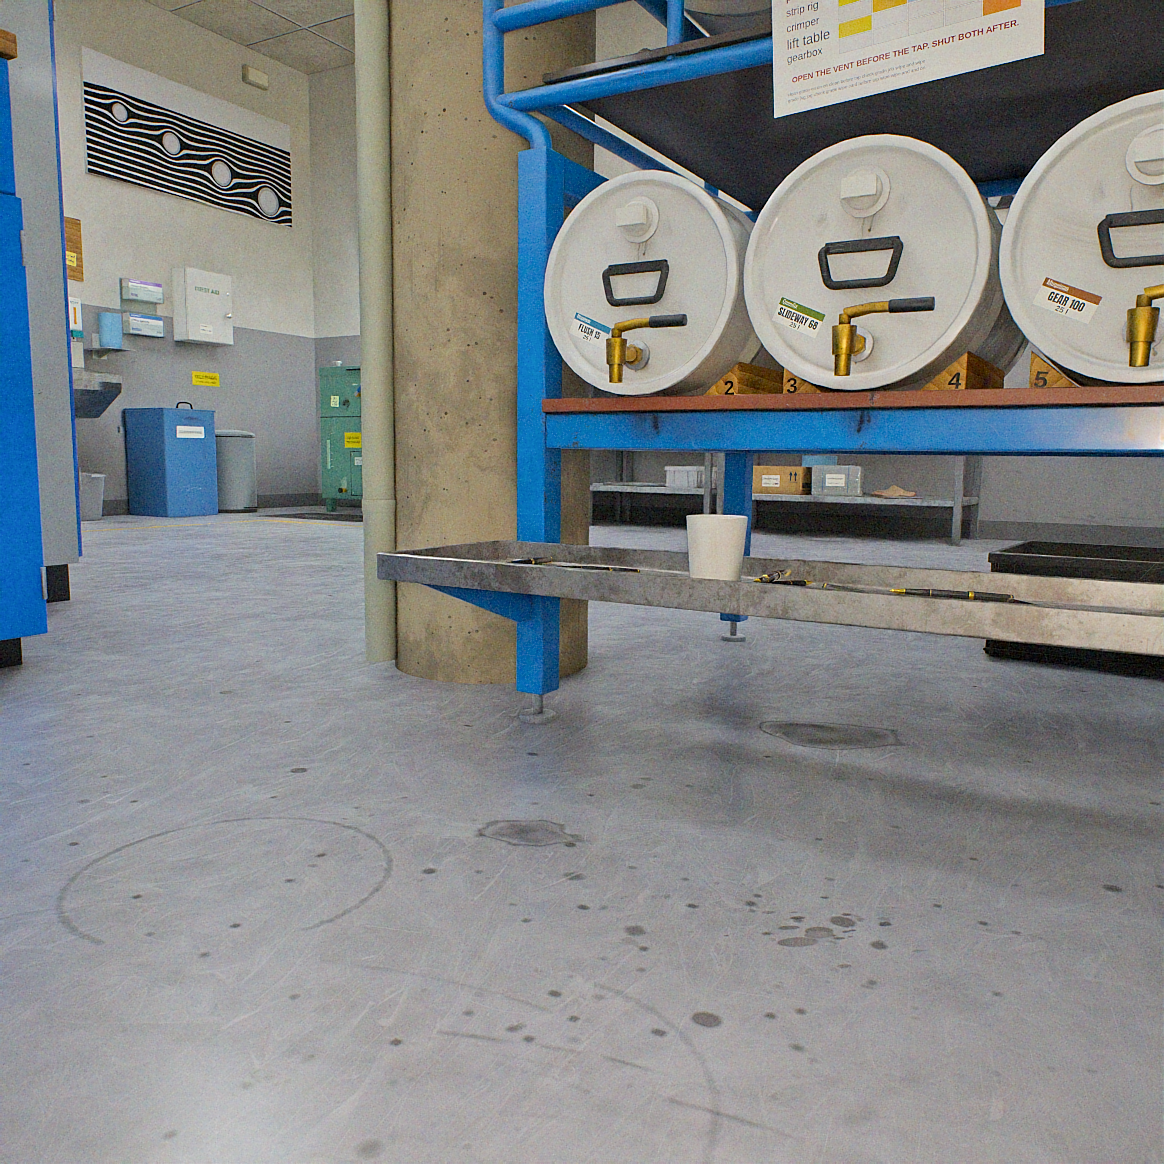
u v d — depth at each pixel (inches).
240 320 271.73
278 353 284.12
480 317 65.36
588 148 68.69
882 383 45.36
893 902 35.43
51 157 99.04
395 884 36.38
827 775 49.61
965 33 42.80
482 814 43.60
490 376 65.88
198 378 261.25
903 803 45.69
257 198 272.04
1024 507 199.61
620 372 50.05
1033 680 71.89
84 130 228.64
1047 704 64.80
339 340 290.27
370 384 69.10
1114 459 190.47
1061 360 41.47
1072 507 195.11
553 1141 22.83
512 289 65.39
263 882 36.41
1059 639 33.32
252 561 144.11
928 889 36.54
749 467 84.01
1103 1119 23.85
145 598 106.45
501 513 67.20
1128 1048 26.76
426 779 48.21
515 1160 22.20
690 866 38.33
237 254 269.17
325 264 289.92
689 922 33.70
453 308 65.52
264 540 179.02
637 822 42.88
